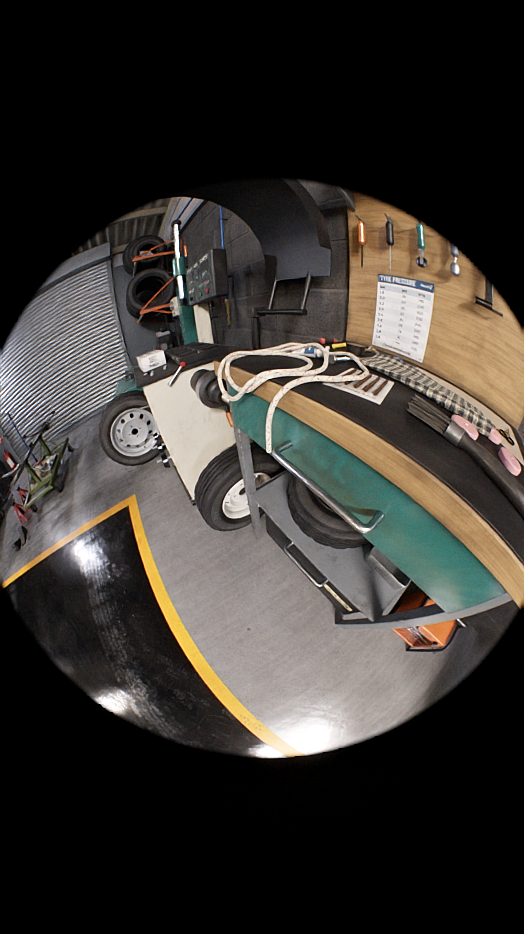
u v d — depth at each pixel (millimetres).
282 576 868
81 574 754
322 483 297
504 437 168
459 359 296
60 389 1775
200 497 794
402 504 181
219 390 623
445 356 331
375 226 186
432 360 375
